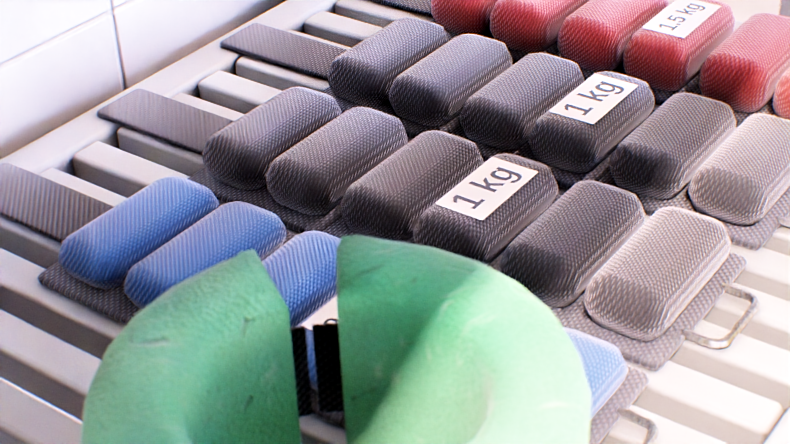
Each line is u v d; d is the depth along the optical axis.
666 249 0.580
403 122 0.731
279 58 0.803
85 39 0.778
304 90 0.714
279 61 0.800
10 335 0.590
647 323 0.554
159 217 0.626
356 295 0.415
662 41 0.741
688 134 0.664
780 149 0.649
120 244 0.609
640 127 0.675
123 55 0.808
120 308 0.597
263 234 0.616
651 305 0.553
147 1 0.811
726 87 0.720
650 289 0.557
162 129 0.735
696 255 0.580
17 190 0.686
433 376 0.420
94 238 0.612
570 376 0.371
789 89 0.701
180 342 0.390
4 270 0.632
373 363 0.429
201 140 0.723
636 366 0.559
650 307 0.553
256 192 0.675
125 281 0.595
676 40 0.740
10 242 0.668
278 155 0.676
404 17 0.855
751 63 0.715
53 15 0.752
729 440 0.537
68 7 0.759
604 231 0.598
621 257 0.578
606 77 0.715
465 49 0.750
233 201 0.669
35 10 0.740
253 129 0.681
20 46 0.739
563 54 0.776
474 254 0.599
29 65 0.749
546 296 0.579
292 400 0.434
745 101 0.719
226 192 0.676
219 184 0.682
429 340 0.413
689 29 0.749
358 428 0.446
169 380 0.377
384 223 0.621
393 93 0.726
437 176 0.642
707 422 0.539
